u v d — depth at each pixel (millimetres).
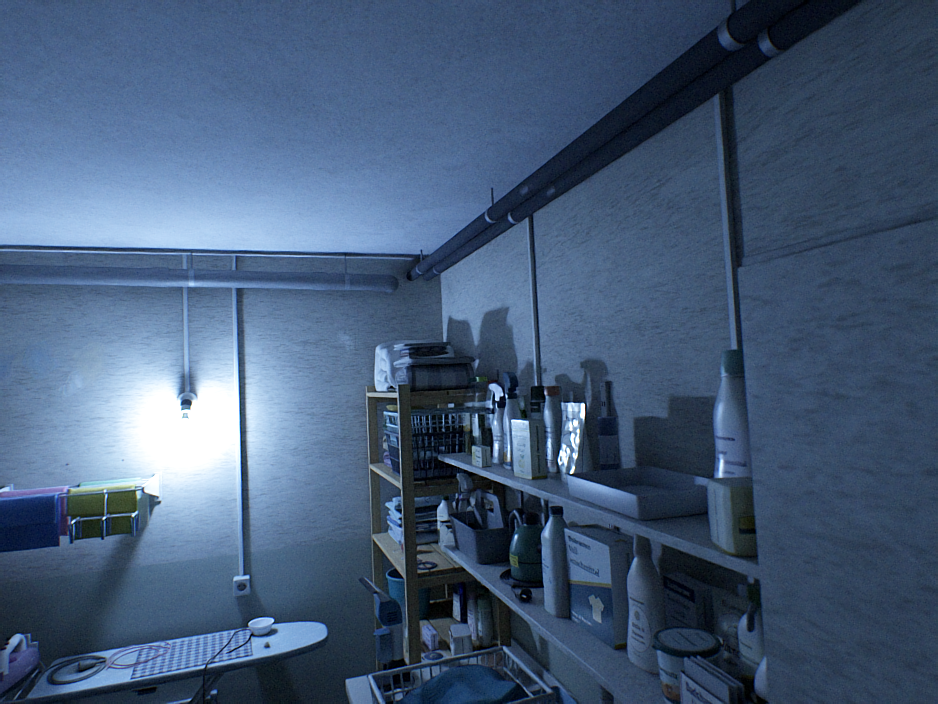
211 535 2644
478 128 1496
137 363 2598
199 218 2150
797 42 1034
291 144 1540
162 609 2565
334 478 2824
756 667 990
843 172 960
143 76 1180
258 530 2705
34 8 961
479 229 2056
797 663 706
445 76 1235
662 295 1394
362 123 1437
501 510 1982
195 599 2607
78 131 1409
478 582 2637
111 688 2150
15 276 2387
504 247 2266
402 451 2210
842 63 957
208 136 1469
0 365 2443
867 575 625
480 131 1515
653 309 1427
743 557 843
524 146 1626
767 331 735
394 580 2658
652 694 1110
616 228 1564
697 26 1098
